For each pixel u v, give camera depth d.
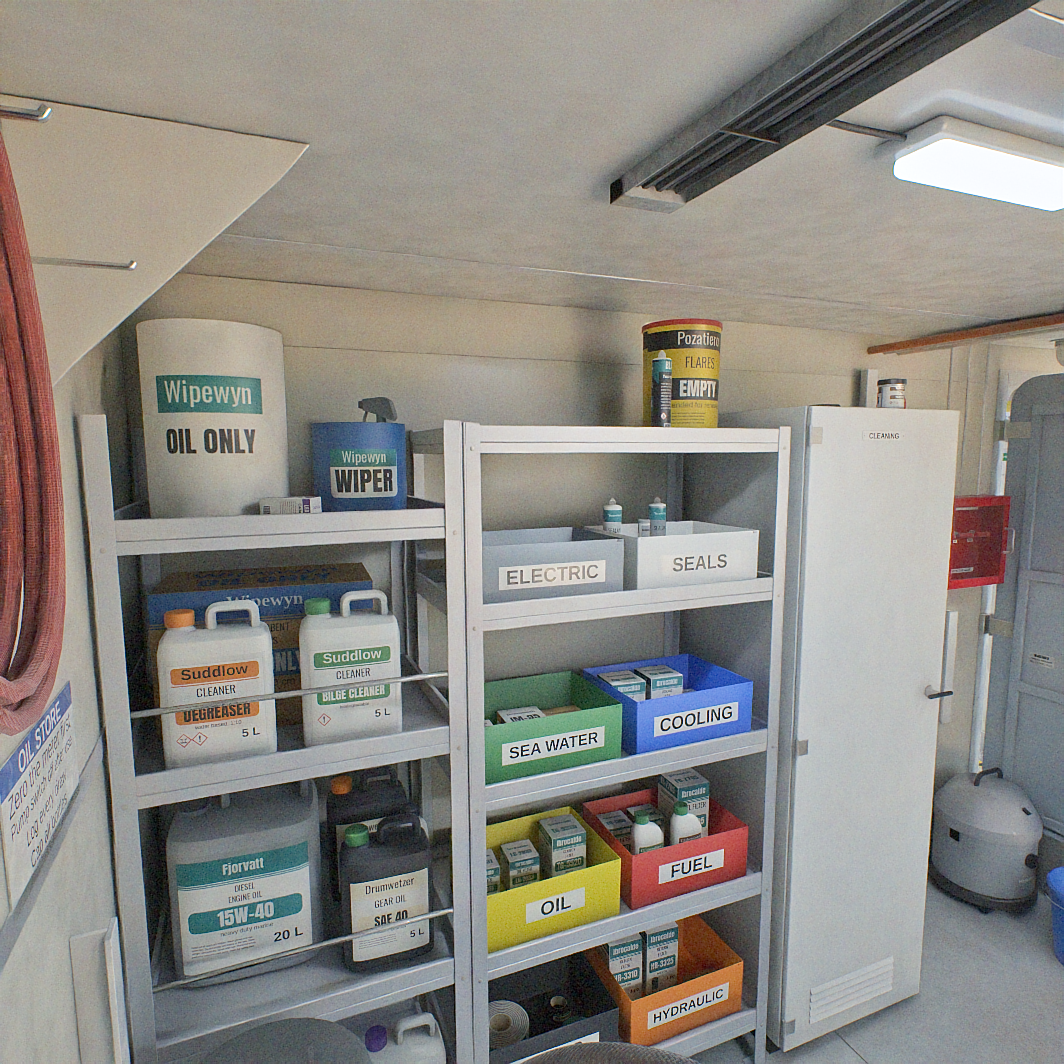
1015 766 2.689
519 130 0.877
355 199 1.110
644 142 0.912
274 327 1.639
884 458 1.754
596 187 1.065
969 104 0.817
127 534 1.089
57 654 0.530
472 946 1.490
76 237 0.819
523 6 0.634
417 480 1.809
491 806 1.474
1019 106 0.822
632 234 1.295
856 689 1.808
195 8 0.634
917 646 1.883
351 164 0.976
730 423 1.919
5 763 0.684
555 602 1.480
